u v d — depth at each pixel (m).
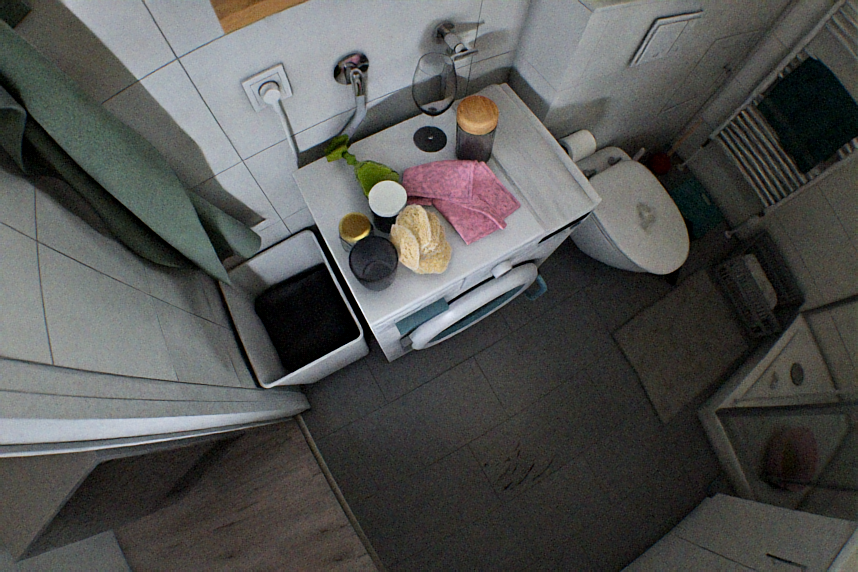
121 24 0.381
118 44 0.403
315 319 1.301
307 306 1.320
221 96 0.596
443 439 1.452
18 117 0.311
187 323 0.796
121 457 0.719
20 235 0.366
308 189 0.805
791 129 1.075
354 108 0.809
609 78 0.875
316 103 0.737
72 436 0.380
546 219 0.780
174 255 0.751
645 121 1.330
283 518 1.358
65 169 0.419
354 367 1.534
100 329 0.477
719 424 1.309
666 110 1.322
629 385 1.499
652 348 1.536
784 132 1.115
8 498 0.586
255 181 0.855
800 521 0.773
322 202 0.795
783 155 1.185
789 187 1.220
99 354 0.450
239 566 1.291
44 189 0.447
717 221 1.702
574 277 1.638
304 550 1.321
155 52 0.451
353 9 0.570
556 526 1.341
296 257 1.262
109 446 0.466
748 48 1.100
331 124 0.819
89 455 0.633
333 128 0.835
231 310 1.088
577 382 1.508
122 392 0.458
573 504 1.365
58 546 0.688
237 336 1.091
